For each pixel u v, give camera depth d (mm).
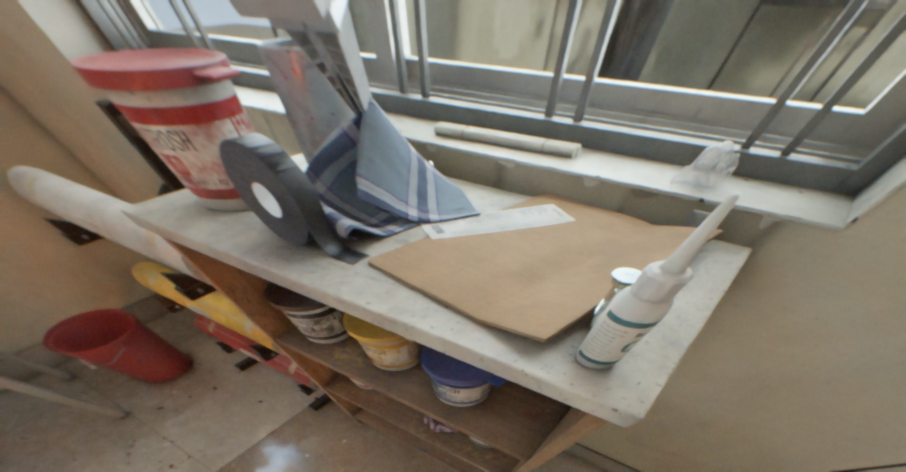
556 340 212
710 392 471
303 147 328
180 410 1054
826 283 286
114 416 1007
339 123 305
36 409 1053
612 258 256
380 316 230
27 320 1039
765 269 300
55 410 1051
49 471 928
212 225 299
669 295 135
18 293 986
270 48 255
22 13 500
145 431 1007
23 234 919
